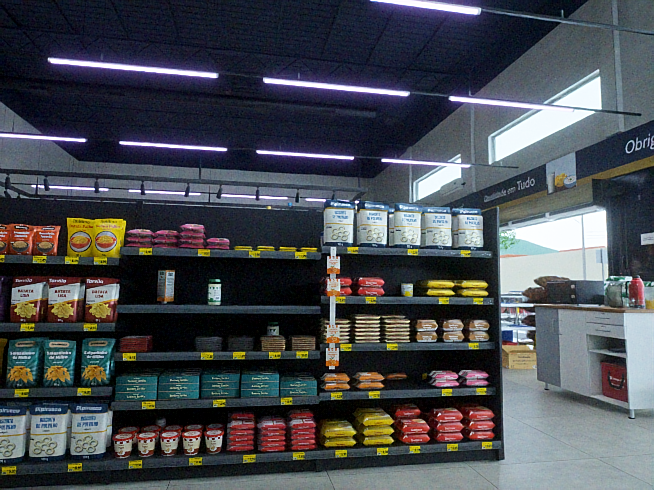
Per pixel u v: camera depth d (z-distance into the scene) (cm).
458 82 1506.3
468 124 1414.2
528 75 1134.5
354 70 1434.0
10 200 274.6
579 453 286.5
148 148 2280.0
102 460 231.8
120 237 250.8
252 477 244.5
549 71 1054.7
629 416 366.3
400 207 281.2
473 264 310.9
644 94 797.1
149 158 2290.7
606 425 346.9
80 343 274.6
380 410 275.1
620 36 852.6
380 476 248.2
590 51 927.9
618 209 846.0
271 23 1180.9
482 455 272.8
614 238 853.2
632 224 814.0
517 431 330.1
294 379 263.9
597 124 904.0
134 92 1489.7
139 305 244.9
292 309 259.9
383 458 261.5
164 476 239.2
